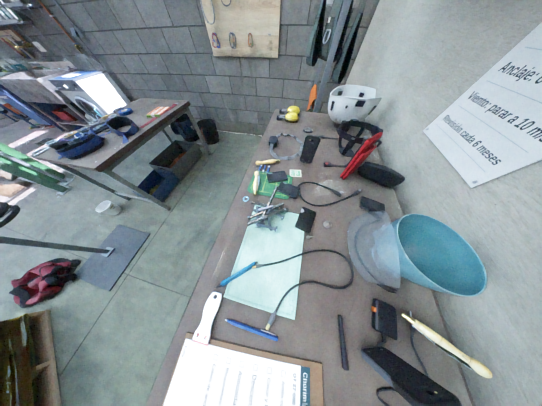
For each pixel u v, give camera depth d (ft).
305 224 1.257
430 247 0.994
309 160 1.762
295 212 1.389
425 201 1.238
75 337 2.666
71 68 5.815
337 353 0.804
